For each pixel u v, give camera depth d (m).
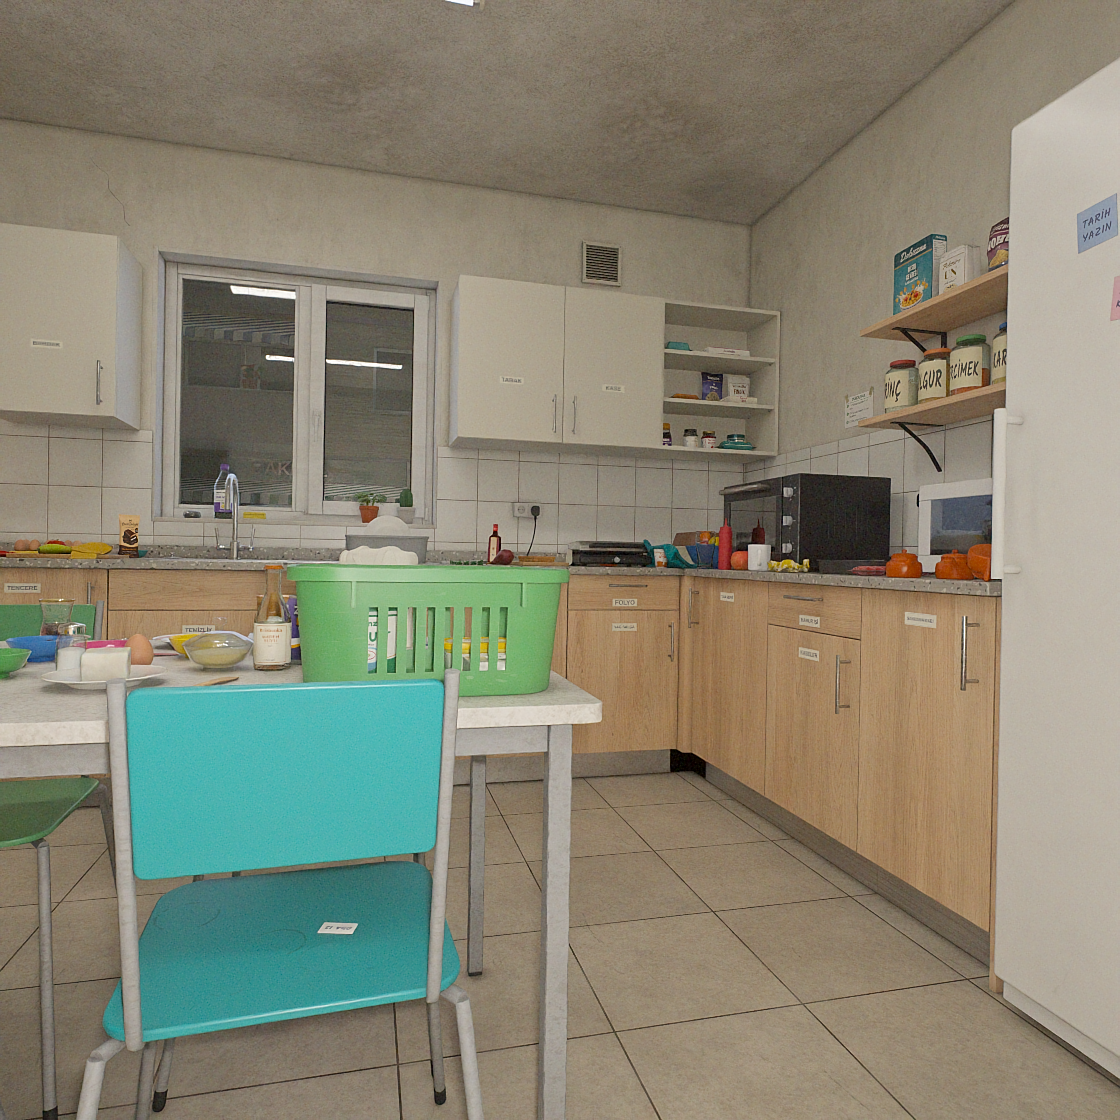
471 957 1.656
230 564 2.716
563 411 3.325
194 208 3.245
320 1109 1.253
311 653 0.940
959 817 1.735
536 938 1.828
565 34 2.508
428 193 3.496
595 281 3.683
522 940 1.817
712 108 2.905
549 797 0.975
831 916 1.969
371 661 1.043
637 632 3.155
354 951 0.911
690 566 3.139
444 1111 1.254
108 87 2.842
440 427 3.518
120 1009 0.788
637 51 2.586
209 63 2.691
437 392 3.513
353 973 0.863
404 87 2.809
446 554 3.510
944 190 2.595
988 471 2.380
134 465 3.186
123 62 2.694
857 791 2.095
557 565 3.069
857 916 1.972
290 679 1.096
